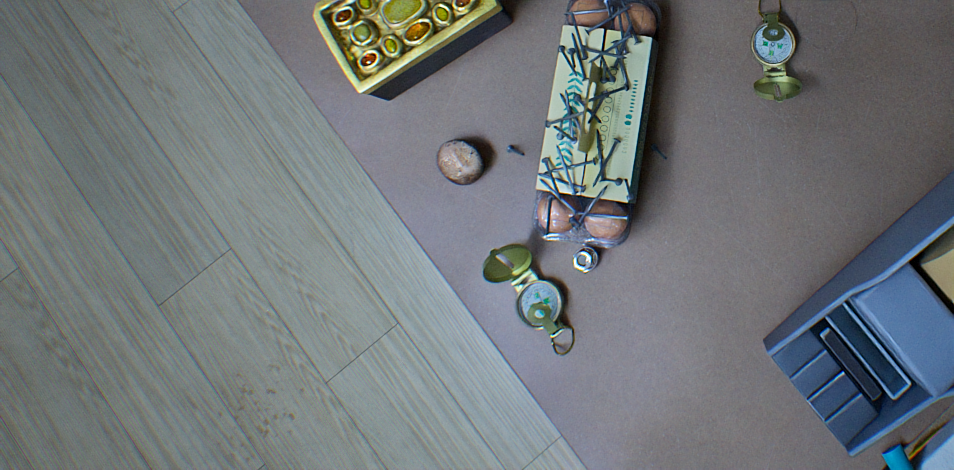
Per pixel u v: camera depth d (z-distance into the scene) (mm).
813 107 893
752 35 891
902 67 900
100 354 1725
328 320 1733
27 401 1709
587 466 829
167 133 1808
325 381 1711
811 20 910
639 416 838
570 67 810
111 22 1854
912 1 913
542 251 868
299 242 1763
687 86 898
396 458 1683
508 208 876
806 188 877
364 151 889
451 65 905
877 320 714
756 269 863
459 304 1737
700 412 838
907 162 881
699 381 843
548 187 810
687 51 905
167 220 1774
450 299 1739
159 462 1686
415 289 1743
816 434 833
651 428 835
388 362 1717
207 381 1713
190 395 1709
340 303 1739
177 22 1853
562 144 821
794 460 829
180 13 1856
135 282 1751
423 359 1717
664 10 914
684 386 842
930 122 889
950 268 708
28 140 1808
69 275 1755
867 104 893
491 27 883
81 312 1741
